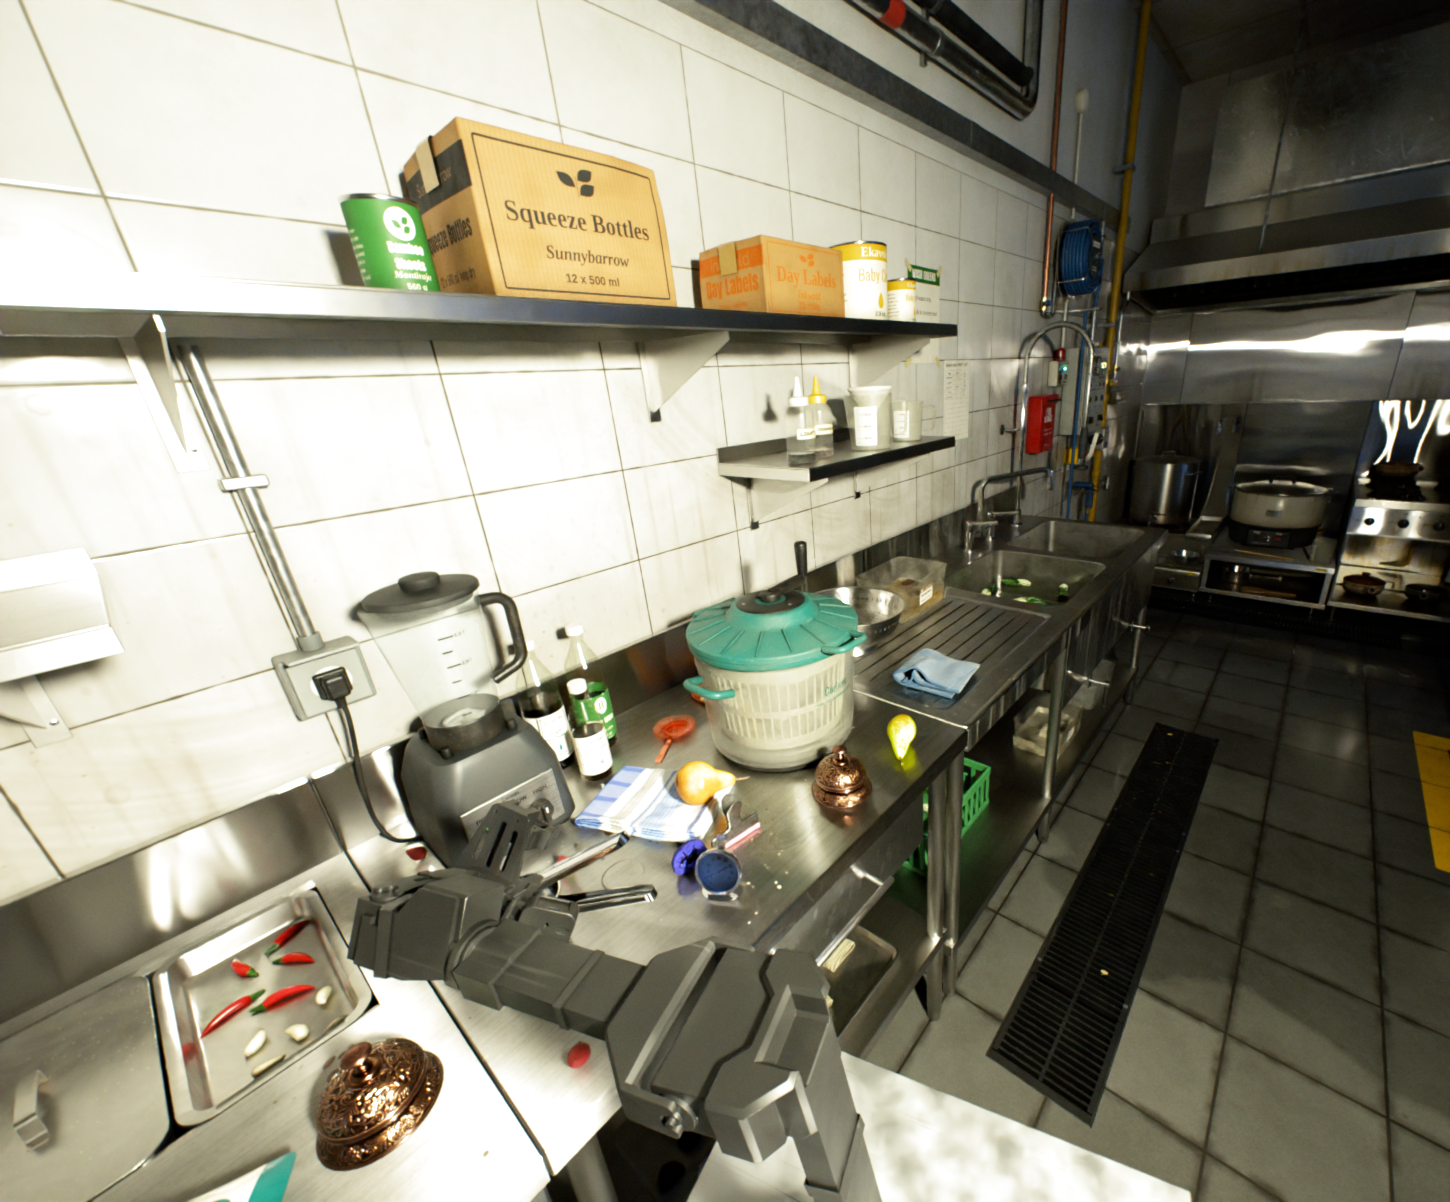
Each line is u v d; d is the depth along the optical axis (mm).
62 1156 593
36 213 652
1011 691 1375
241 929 853
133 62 682
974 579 2313
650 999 372
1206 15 3041
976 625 1724
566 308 820
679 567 1425
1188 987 1567
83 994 760
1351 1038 1430
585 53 1050
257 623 856
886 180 1744
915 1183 615
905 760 1128
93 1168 583
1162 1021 1490
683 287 1290
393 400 930
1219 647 3389
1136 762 2458
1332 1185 1180
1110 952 1675
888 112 1666
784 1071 314
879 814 993
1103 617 2037
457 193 764
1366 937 1673
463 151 728
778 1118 331
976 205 2156
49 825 741
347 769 956
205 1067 704
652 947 780
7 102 626
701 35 1212
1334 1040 1428
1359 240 2868
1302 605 3517
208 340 768
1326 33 3279
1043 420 2866
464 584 861
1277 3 2972
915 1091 694
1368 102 2967
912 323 1470
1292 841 2016
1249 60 3531
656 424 1302
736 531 1546
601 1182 684
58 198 661
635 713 1345
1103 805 2229
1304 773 2338
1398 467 3377
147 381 730
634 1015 363
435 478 995
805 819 991
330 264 844
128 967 794
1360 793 2216
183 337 747
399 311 678
